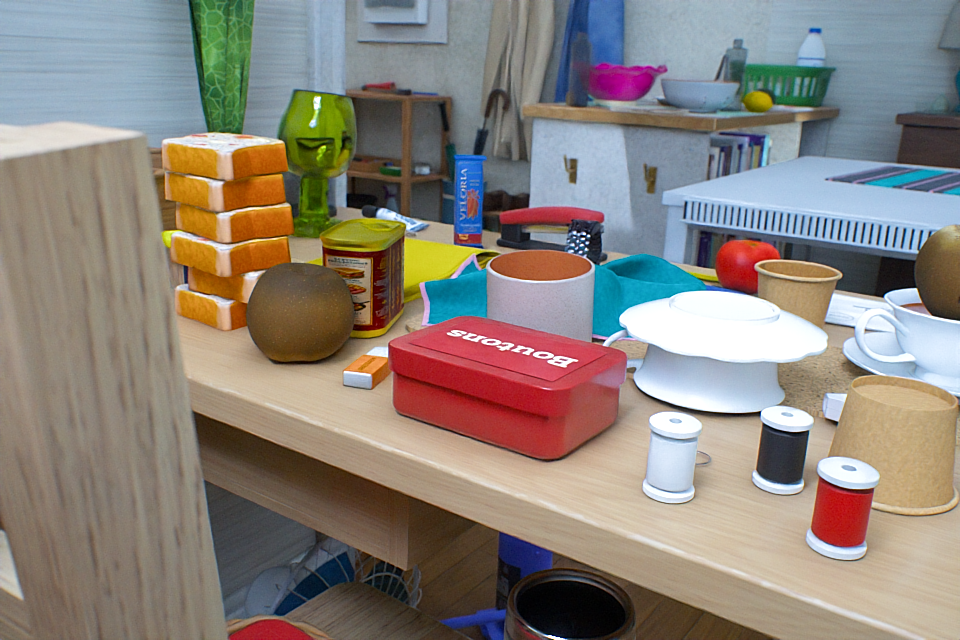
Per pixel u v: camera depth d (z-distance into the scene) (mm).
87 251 180
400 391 576
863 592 406
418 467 525
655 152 2248
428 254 962
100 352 187
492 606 1638
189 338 723
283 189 751
